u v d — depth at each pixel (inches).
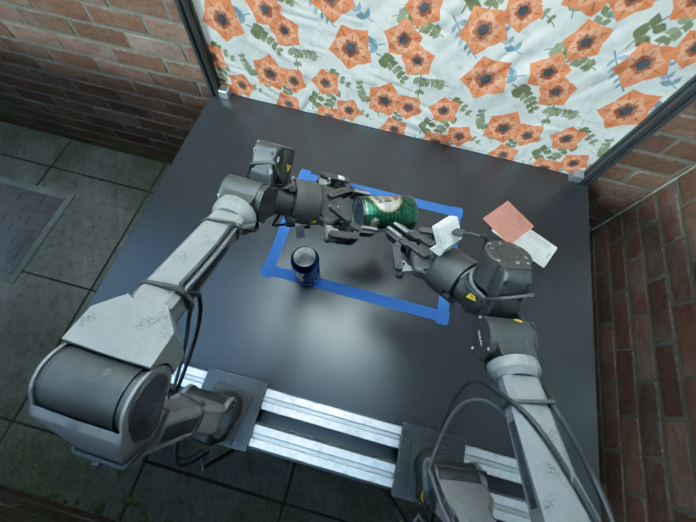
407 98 34.44
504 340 14.69
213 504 51.55
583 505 10.70
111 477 52.19
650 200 47.85
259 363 28.29
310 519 51.41
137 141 70.70
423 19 27.29
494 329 14.86
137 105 60.01
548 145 35.21
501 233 34.42
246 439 24.45
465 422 27.33
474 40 27.74
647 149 41.89
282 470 53.78
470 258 18.73
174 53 47.26
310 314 30.15
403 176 36.65
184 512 50.98
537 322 30.95
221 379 25.95
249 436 24.54
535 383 13.69
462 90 32.07
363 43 30.39
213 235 14.66
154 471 52.80
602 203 52.22
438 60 30.03
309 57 33.07
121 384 9.94
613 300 49.78
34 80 61.12
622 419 43.18
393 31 28.76
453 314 30.84
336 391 27.74
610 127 31.61
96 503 50.81
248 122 38.51
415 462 23.99
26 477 51.63
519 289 15.30
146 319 11.26
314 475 53.73
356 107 37.17
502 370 14.07
